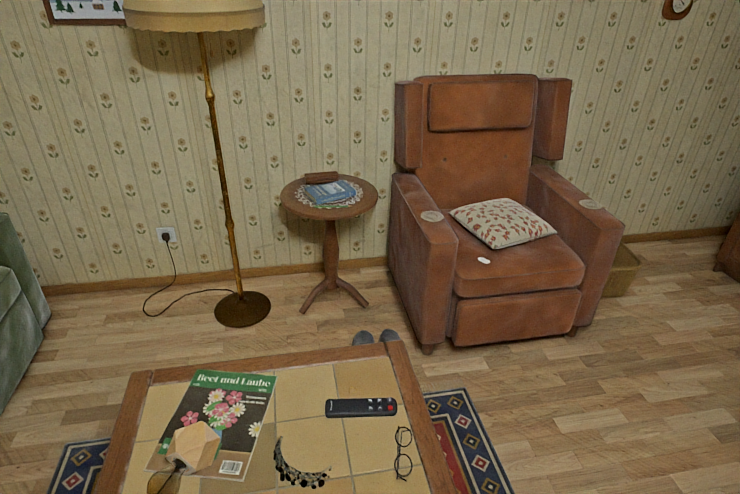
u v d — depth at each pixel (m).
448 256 1.772
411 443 1.050
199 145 2.135
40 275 2.320
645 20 2.219
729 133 2.652
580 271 1.919
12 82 1.868
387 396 1.159
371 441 1.052
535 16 2.114
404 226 2.078
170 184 2.204
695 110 2.530
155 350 2.076
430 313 1.908
